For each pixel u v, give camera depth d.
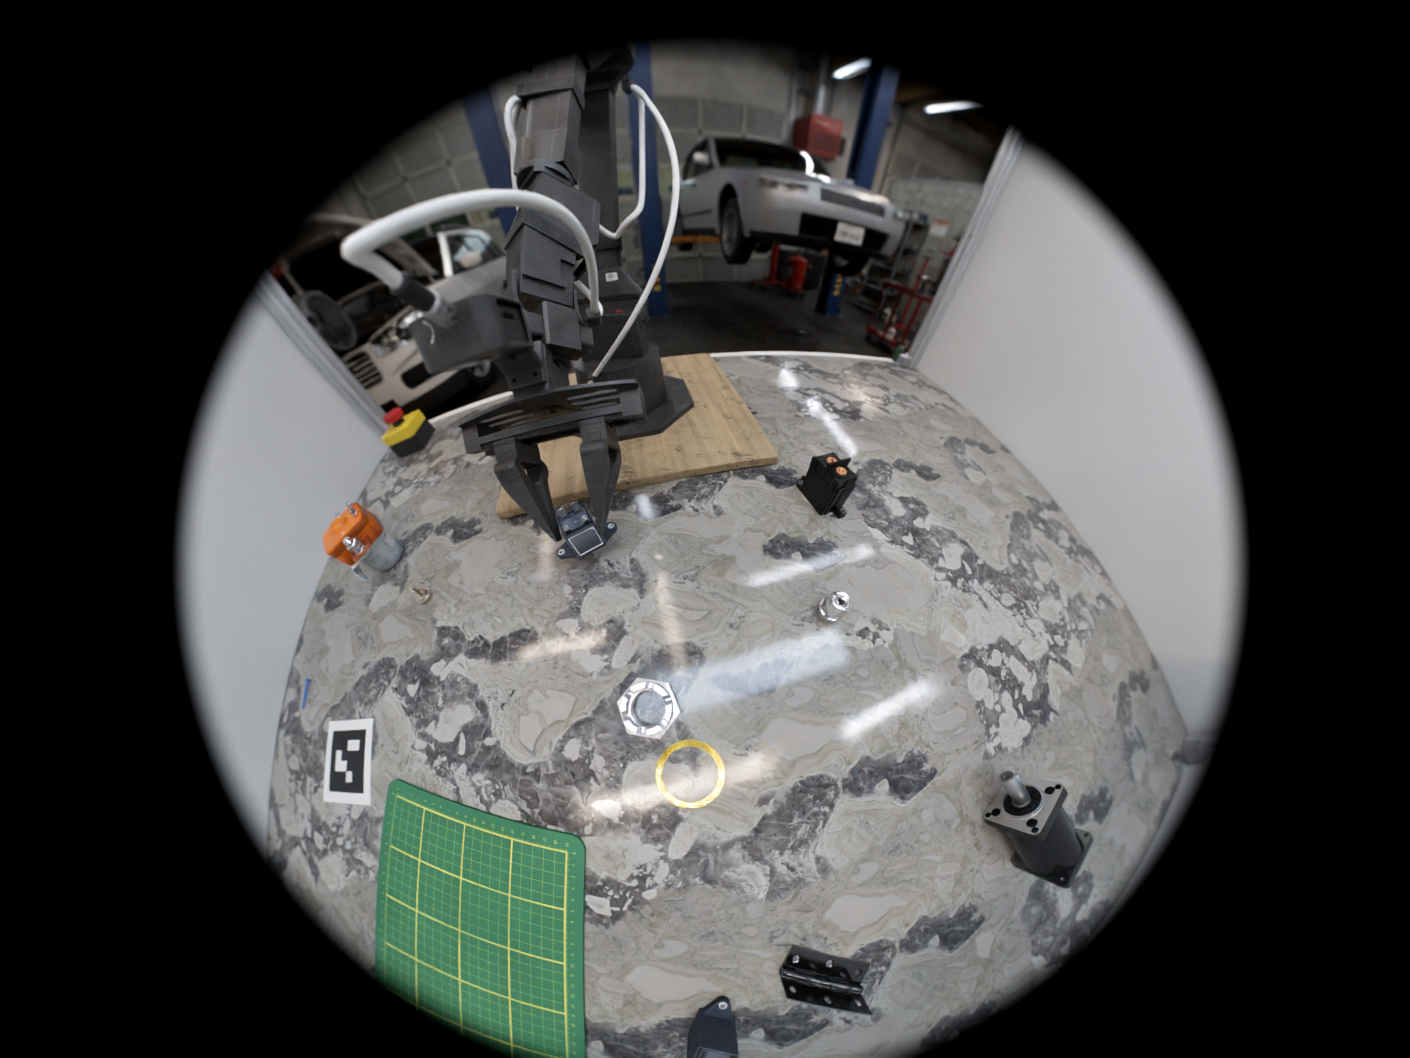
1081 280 0.174
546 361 0.145
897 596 0.255
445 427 0.406
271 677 0.147
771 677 0.218
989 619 0.241
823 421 0.398
